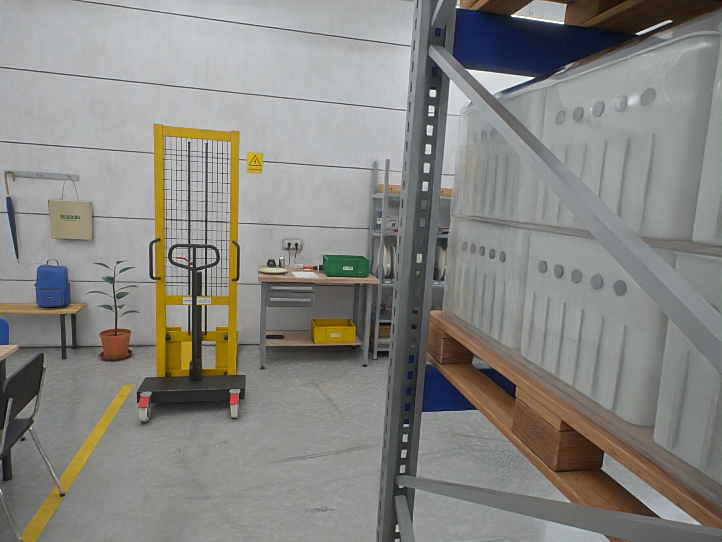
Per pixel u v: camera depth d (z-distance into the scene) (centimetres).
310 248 501.5
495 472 293.7
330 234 503.5
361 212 506.5
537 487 280.9
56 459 280.8
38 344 461.9
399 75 490.2
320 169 489.6
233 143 343.7
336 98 480.9
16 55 418.1
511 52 124.4
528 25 124.1
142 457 287.5
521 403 93.2
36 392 231.6
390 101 492.8
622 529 54.1
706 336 44.6
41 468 271.5
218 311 492.6
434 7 123.2
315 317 515.7
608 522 56.2
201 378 361.2
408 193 123.5
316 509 249.3
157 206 340.3
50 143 434.8
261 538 226.6
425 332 131.4
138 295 473.3
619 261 55.3
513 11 120.2
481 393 115.4
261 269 443.1
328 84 476.9
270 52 460.5
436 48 116.0
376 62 483.1
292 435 323.2
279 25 458.1
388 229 506.2
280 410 358.8
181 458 288.6
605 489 79.1
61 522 230.1
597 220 59.0
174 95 449.3
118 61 435.0
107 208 453.9
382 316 490.1
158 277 346.0
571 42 127.4
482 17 121.2
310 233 498.8
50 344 464.1
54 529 225.3
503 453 316.5
